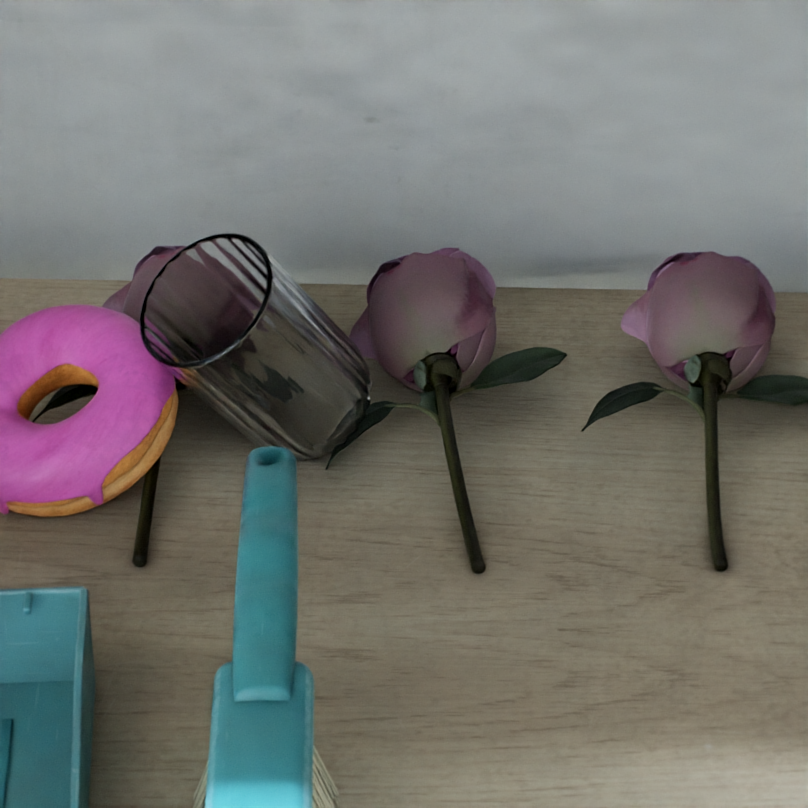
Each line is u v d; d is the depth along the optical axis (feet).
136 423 3.124
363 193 3.823
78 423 3.126
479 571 3.100
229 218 3.853
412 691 2.892
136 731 2.820
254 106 3.735
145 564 3.099
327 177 3.807
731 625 3.015
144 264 3.474
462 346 3.379
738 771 2.776
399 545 3.153
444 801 2.723
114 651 2.950
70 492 3.114
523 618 3.021
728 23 3.644
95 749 2.791
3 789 2.707
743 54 3.674
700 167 3.790
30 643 2.846
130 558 3.118
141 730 2.822
